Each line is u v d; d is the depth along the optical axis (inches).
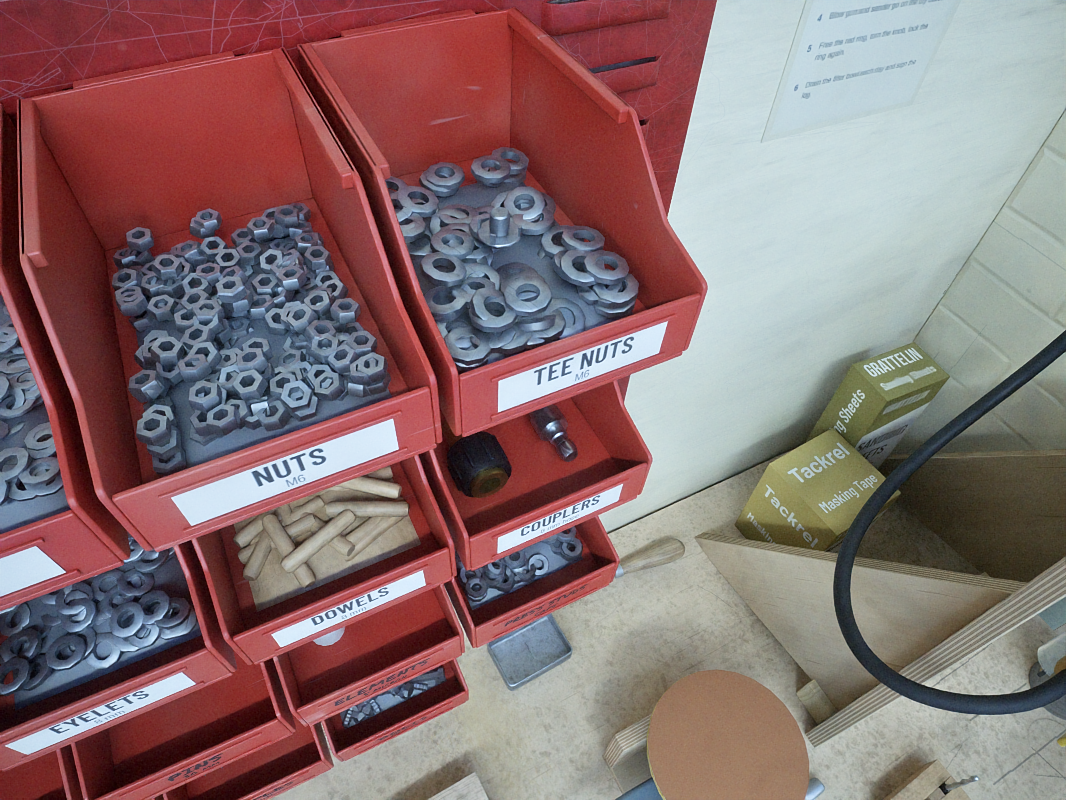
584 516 13.69
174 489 7.73
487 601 17.31
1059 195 27.00
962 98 22.06
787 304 26.74
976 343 32.70
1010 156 26.46
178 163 11.31
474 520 13.78
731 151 18.85
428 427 9.14
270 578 12.55
